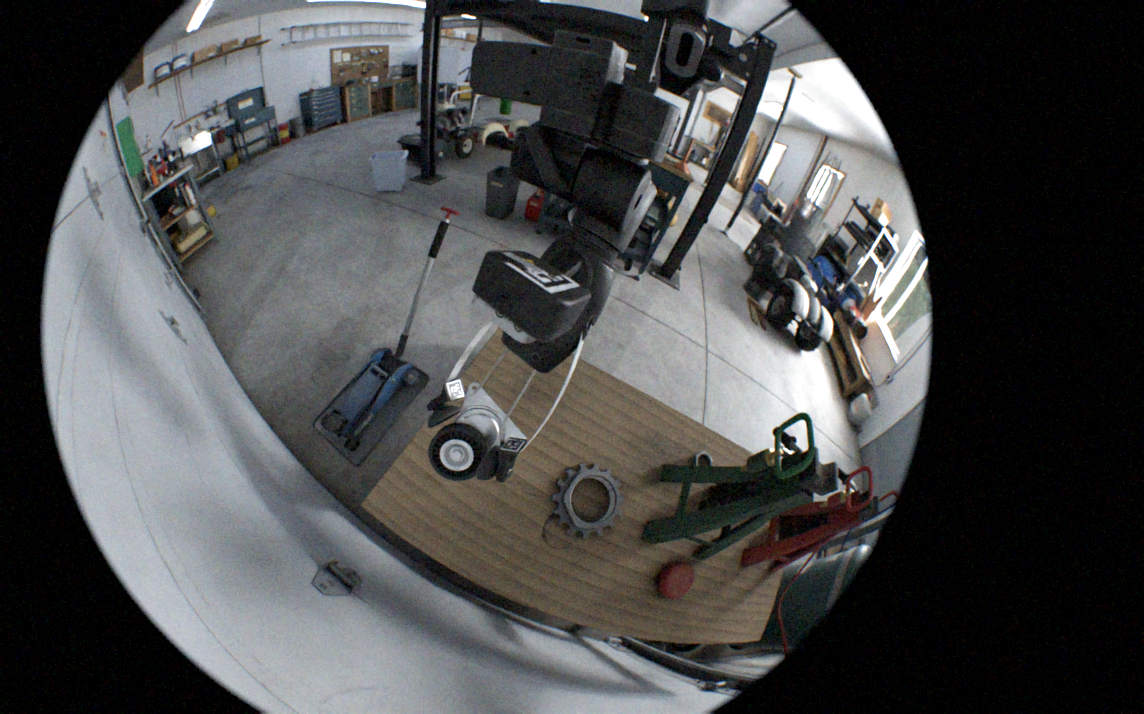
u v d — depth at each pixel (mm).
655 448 447
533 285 126
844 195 1634
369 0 2582
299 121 3827
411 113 5311
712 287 1981
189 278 1457
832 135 1491
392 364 1157
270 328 1283
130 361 195
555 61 100
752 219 4179
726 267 2291
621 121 111
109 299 179
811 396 1312
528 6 1012
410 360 1273
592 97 106
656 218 1529
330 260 1666
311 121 4034
